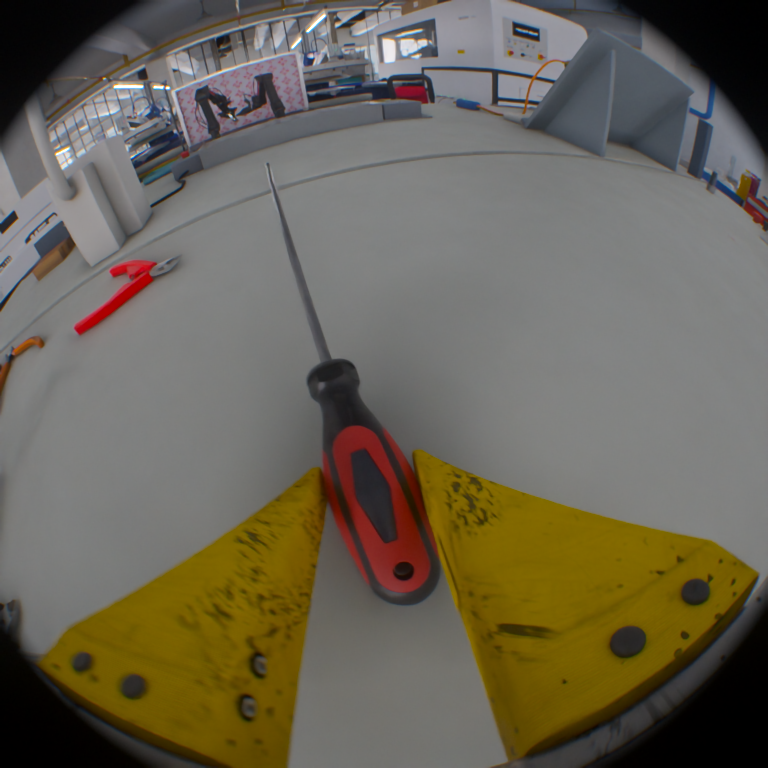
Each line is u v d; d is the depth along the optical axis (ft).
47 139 0.468
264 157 1.516
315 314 0.464
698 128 1.194
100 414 0.510
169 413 0.494
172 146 9.232
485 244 0.691
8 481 0.414
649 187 1.066
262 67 5.797
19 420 0.535
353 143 1.430
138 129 6.461
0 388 0.637
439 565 0.291
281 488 0.404
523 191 0.892
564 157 1.223
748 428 0.331
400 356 0.514
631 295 0.562
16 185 2.963
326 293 0.628
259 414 0.476
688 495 0.308
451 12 4.800
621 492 0.341
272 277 0.687
